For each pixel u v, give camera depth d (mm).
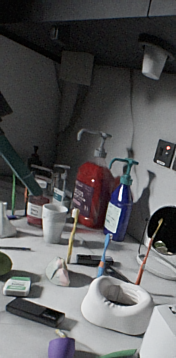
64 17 614
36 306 513
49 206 792
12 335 455
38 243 778
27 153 1310
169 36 564
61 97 1300
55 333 489
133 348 516
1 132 327
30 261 679
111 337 524
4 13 827
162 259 960
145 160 971
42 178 1155
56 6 630
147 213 997
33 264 671
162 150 897
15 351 428
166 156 889
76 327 519
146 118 942
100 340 508
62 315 513
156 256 968
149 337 470
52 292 593
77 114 1226
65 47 981
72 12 591
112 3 504
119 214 927
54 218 756
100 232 1008
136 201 1030
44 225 772
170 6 418
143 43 613
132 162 876
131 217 1061
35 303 519
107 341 511
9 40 1056
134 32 608
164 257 966
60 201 1042
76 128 1246
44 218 758
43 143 1343
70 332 502
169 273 855
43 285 606
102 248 885
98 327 538
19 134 1244
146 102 933
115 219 939
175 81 840
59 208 809
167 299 720
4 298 529
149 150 951
